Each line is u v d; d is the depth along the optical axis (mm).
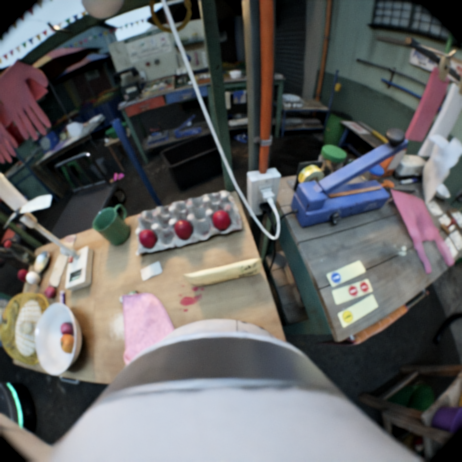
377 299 306
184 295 364
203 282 343
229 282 373
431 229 349
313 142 2029
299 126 2053
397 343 725
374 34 717
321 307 342
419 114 269
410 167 459
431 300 801
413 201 393
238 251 413
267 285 361
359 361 734
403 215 388
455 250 316
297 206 420
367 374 676
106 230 392
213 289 367
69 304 360
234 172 1743
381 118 1243
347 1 643
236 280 374
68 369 261
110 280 396
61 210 1807
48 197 246
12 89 114
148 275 395
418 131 321
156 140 1924
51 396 628
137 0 104
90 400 676
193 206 449
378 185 419
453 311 684
